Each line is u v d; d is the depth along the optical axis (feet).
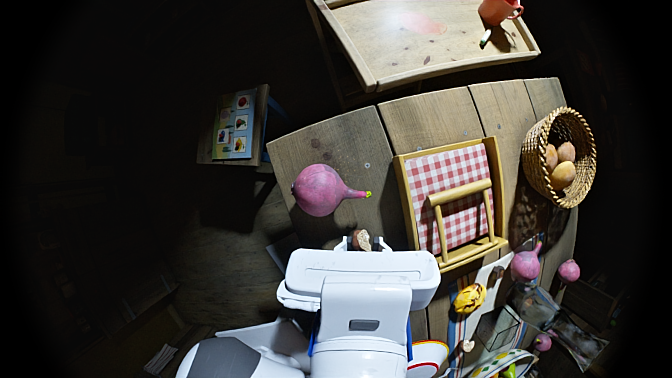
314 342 0.421
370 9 0.785
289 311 2.022
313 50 3.073
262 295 3.999
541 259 0.889
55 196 1.564
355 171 0.935
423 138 0.878
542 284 0.916
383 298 0.339
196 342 3.632
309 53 3.091
